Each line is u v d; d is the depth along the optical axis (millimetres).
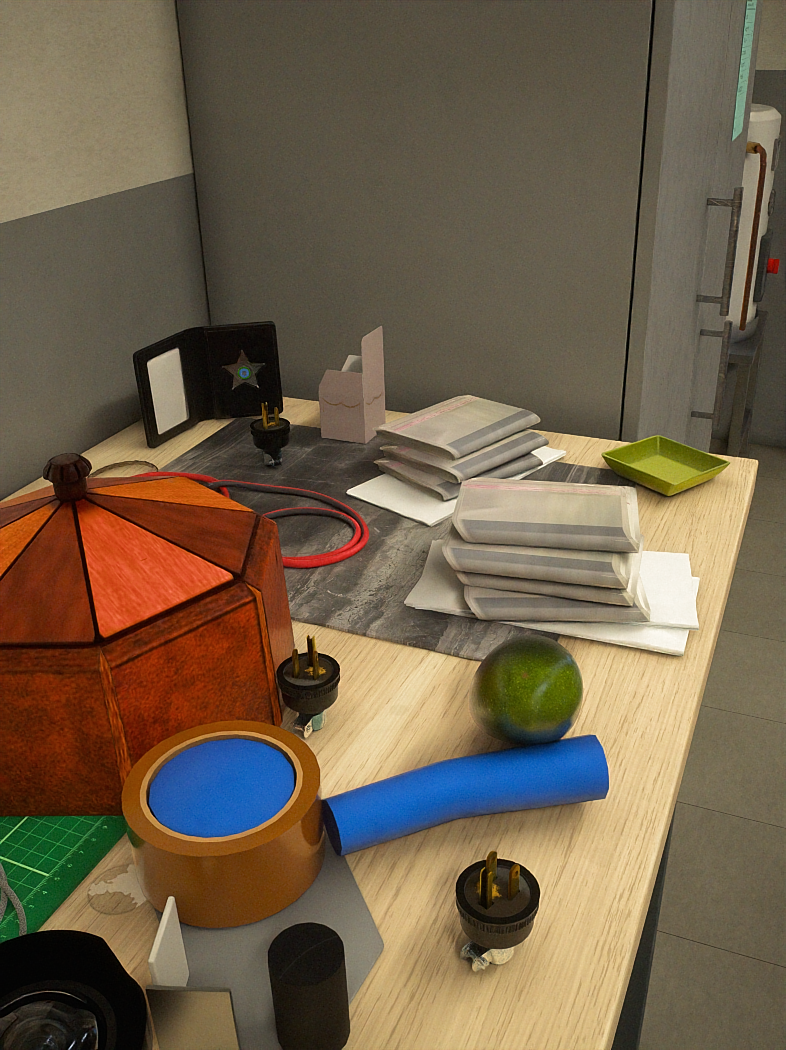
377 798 502
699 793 1829
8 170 869
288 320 1153
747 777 1863
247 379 1068
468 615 721
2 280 885
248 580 575
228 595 562
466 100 965
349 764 588
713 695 2088
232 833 471
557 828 538
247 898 473
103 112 968
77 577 543
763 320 2931
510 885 442
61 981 370
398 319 1098
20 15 850
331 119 1027
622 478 926
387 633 705
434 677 663
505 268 1024
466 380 1098
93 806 546
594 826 538
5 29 838
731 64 1302
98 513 579
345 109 1016
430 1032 431
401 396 1139
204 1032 402
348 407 1001
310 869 497
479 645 689
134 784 500
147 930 483
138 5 987
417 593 739
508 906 442
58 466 569
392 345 1115
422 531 841
